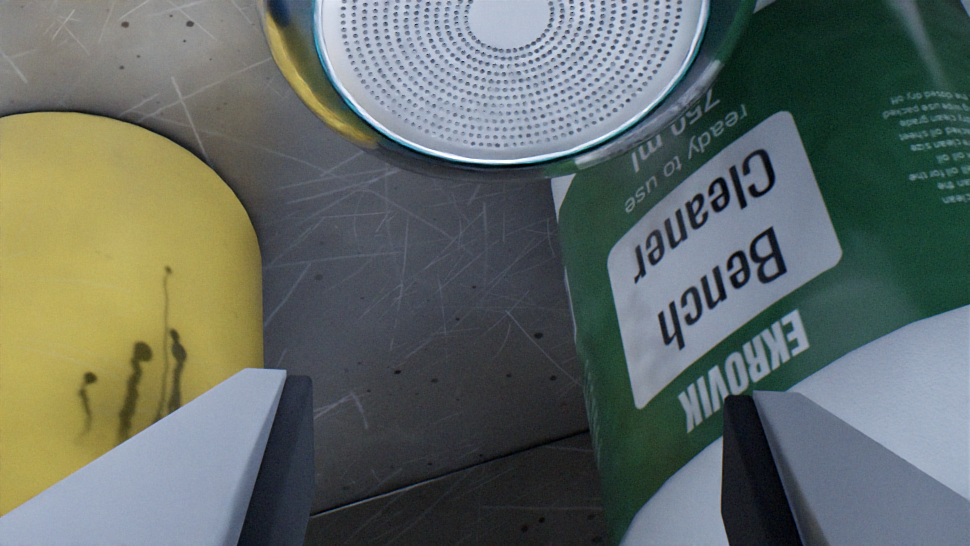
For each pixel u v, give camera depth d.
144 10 0.374
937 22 0.305
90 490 0.098
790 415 0.109
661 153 0.325
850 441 0.104
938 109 0.283
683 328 0.292
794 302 0.272
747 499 0.104
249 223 0.404
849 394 0.253
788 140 0.296
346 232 0.409
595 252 0.332
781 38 0.315
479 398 0.440
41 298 0.337
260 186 0.402
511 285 0.415
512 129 0.291
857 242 0.270
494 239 0.407
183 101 0.389
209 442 0.106
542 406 0.440
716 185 0.305
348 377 0.440
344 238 0.410
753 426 0.110
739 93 0.314
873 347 0.255
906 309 0.254
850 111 0.291
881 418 0.247
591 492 0.428
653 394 0.291
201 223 0.378
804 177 0.287
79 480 0.100
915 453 0.242
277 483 0.105
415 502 0.456
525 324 0.423
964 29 0.308
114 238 0.356
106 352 0.328
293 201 0.404
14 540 0.091
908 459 0.242
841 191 0.279
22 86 0.390
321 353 0.435
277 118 0.390
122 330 0.335
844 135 0.287
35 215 0.359
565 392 0.436
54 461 0.302
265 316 0.429
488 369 0.434
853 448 0.103
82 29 0.379
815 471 0.099
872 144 0.282
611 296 0.319
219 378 0.345
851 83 0.296
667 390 0.288
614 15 0.275
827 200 0.280
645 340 0.301
